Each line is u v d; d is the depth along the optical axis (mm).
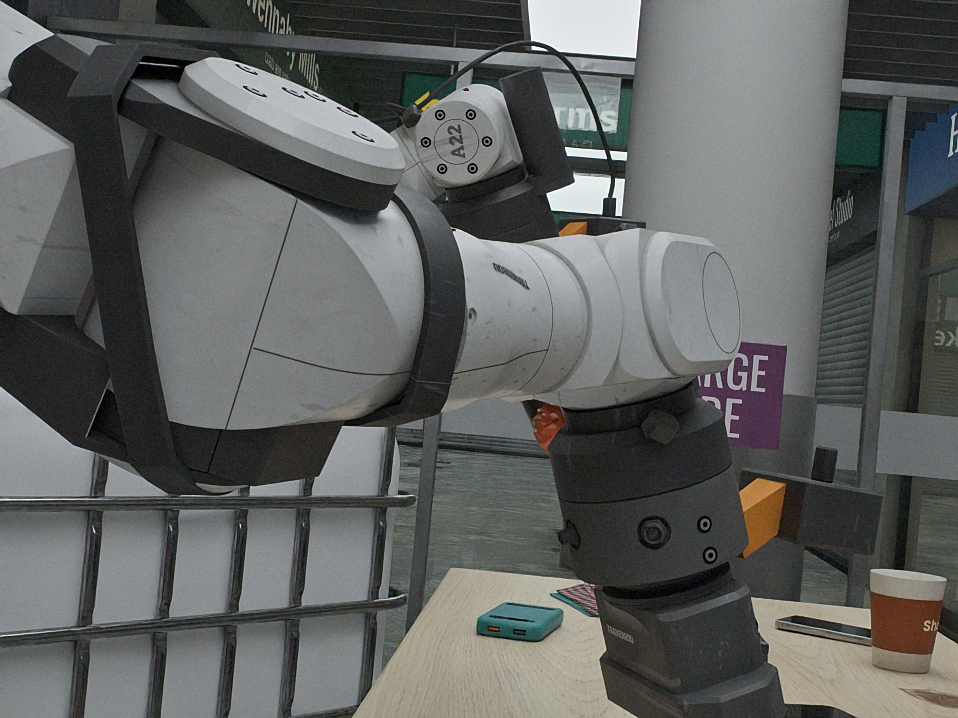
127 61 417
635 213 3627
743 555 704
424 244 474
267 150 423
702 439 658
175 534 2416
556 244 594
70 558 2278
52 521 2247
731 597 665
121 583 2361
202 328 440
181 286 438
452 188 1106
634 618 679
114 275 424
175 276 438
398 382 478
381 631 2904
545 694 1144
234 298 438
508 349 521
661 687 674
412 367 475
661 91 3580
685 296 618
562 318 564
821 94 3546
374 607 2812
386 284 452
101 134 411
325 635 2756
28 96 434
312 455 486
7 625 2194
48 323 440
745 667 667
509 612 1446
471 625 1446
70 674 2291
